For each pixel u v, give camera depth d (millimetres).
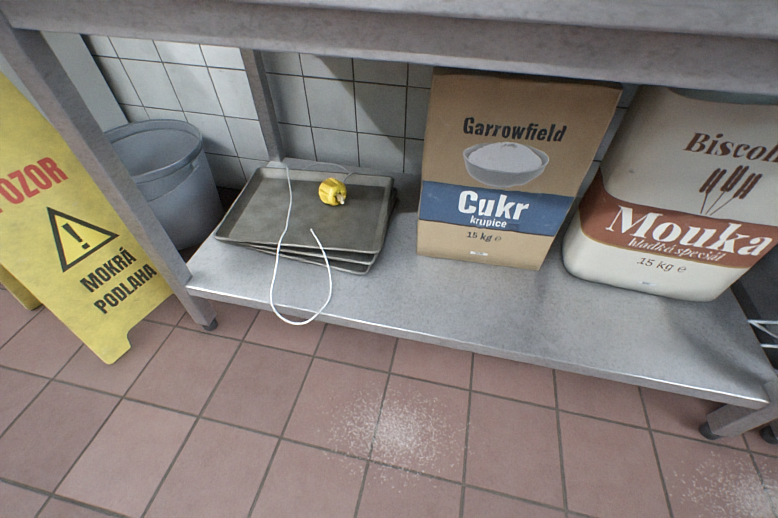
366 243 850
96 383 868
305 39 376
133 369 893
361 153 1150
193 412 823
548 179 670
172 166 976
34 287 750
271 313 1007
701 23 274
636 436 794
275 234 869
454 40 346
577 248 795
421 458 762
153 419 812
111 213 847
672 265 734
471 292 811
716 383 670
